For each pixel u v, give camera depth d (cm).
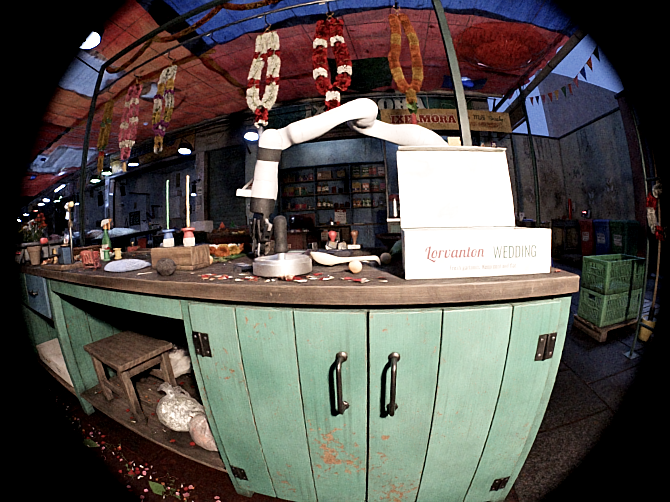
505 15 157.8
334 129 482.6
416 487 50.5
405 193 71.7
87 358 91.1
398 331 48.4
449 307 48.5
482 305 47.4
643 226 259.4
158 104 140.5
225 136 519.4
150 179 768.4
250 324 53.3
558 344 44.6
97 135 346.8
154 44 183.3
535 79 252.9
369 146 601.6
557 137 515.6
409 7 179.5
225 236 383.2
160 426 77.0
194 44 203.2
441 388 47.9
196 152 533.7
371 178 603.5
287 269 58.5
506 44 197.3
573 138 450.4
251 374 54.4
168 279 58.3
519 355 44.8
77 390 77.9
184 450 67.4
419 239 51.3
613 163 325.2
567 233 530.1
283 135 85.5
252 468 57.9
